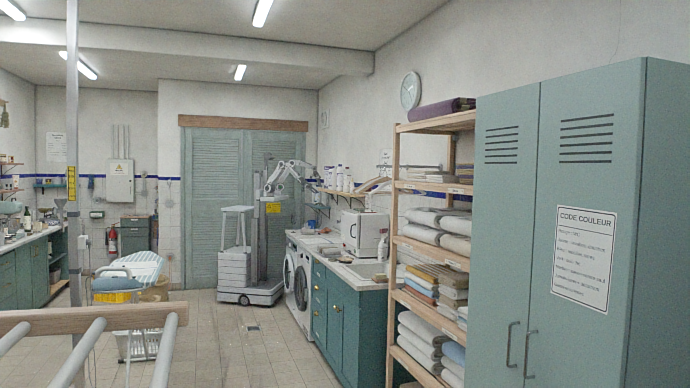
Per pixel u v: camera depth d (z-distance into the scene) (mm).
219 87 5566
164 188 5437
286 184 5941
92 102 6019
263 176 5106
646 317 1058
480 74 2453
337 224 5118
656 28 1461
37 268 4413
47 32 3152
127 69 4864
